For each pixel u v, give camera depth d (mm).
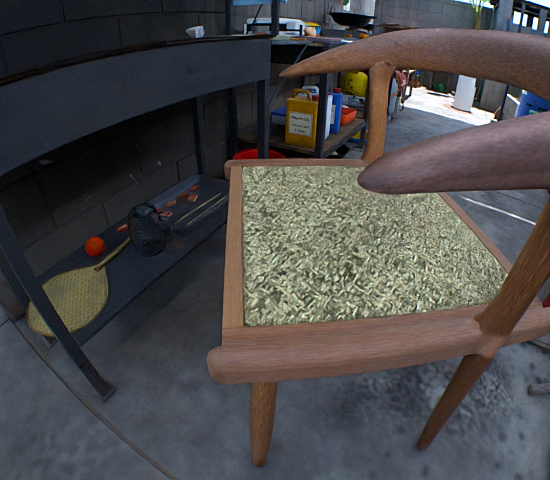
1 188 797
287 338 375
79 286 813
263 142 1138
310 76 2474
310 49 1308
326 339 371
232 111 1659
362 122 2135
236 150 1817
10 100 369
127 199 1319
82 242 1171
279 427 757
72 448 656
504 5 3383
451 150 193
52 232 1034
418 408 783
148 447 692
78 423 716
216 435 734
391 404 800
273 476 653
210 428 748
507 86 3103
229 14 1328
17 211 875
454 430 718
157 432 727
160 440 711
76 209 1098
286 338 375
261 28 1153
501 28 3636
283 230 548
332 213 596
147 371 873
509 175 188
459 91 4001
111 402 781
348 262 484
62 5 720
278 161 788
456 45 550
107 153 1141
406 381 855
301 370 363
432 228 565
